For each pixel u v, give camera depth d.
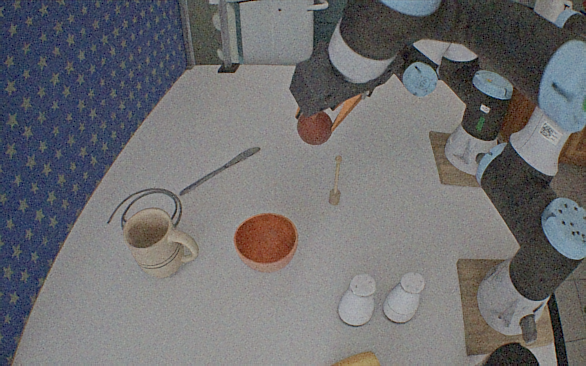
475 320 0.450
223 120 0.850
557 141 0.351
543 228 0.342
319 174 0.706
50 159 0.507
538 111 0.364
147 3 0.751
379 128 0.827
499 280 0.434
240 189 0.674
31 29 0.384
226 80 1.012
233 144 0.777
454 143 0.696
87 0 0.514
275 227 0.566
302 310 0.493
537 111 0.366
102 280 0.508
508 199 0.409
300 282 0.528
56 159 0.526
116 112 0.722
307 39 1.166
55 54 0.468
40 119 0.464
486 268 0.518
